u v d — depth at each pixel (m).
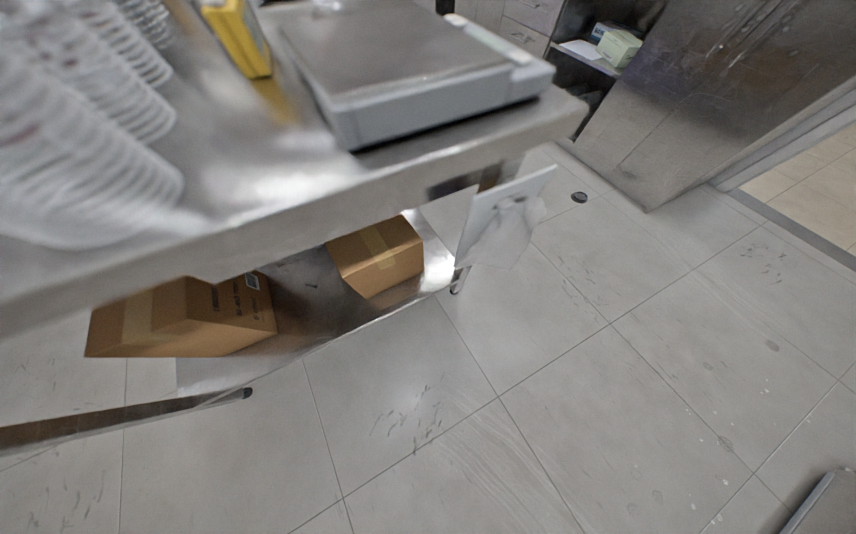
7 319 0.152
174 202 0.179
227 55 0.307
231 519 0.684
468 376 0.878
